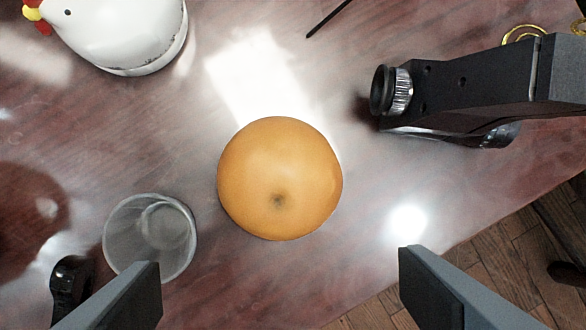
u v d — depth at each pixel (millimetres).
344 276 304
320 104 302
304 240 302
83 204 290
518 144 313
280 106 299
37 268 288
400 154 306
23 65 286
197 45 294
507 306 67
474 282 77
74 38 228
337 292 304
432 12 307
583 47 165
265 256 300
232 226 298
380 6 304
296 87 300
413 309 93
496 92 188
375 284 306
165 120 293
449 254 974
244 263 299
